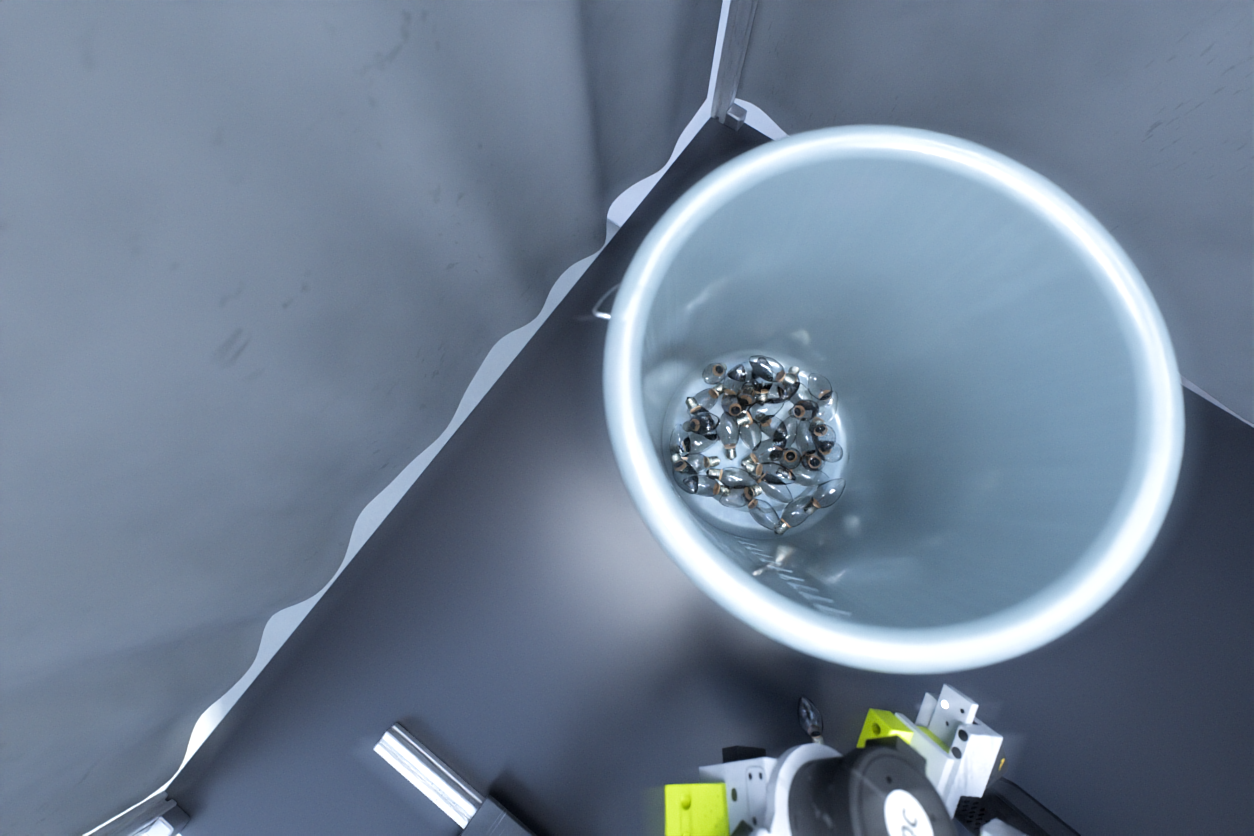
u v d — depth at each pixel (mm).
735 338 459
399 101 236
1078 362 253
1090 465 239
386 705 451
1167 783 429
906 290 334
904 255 310
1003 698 443
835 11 415
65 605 244
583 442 492
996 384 305
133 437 230
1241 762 431
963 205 261
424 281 351
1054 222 239
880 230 300
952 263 294
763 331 452
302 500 384
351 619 465
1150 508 209
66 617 248
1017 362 289
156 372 216
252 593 374
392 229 296
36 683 280
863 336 400
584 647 457
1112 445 231
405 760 427
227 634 420
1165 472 212
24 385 180
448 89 258
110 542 256
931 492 344
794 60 479
